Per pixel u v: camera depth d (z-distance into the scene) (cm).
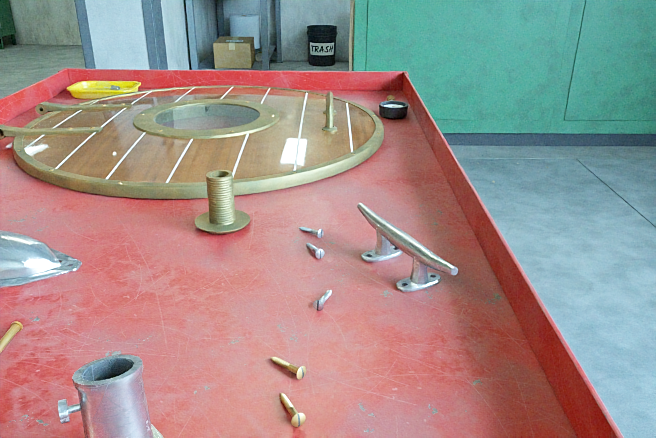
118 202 69.6
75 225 63.8
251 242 60.4
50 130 87.7
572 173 317.0
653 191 294.3
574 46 332.4
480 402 39.4
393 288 52.5
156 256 57.6
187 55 480.0
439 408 38.9
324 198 71.1
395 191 73.2
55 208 67.9
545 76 338.7
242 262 56.6
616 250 236.9
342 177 77.6
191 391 40.2
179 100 105.2
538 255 232.6
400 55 334.1
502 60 335.1
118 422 30.9
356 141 86.2
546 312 42.2
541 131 352.7
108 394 30.5
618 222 261.0
